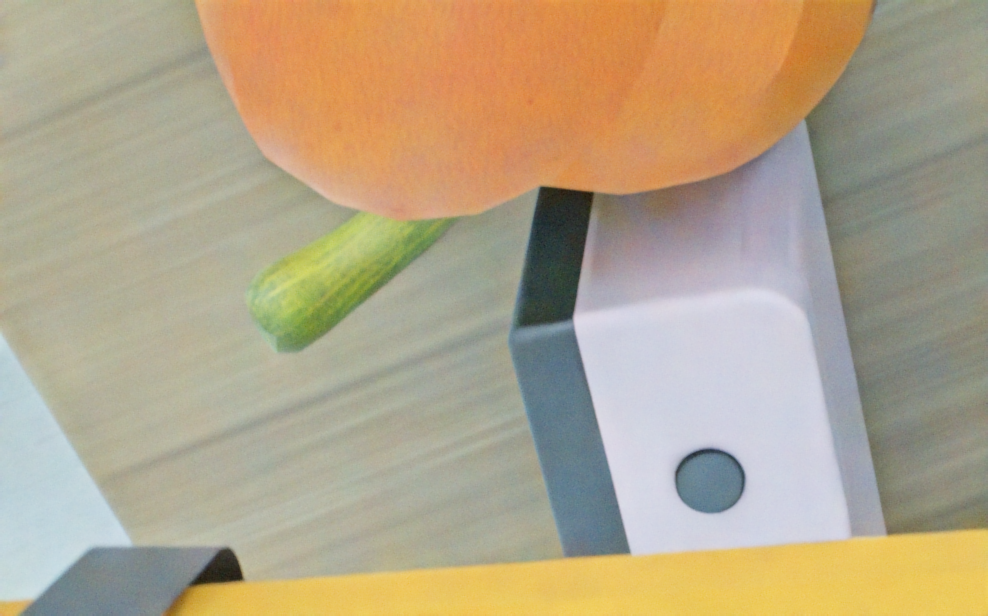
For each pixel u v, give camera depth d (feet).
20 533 2.883
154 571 0.352
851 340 1.075
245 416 1.100
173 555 0.360
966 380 1.082
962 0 1.003
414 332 1.079
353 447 1.106
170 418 1.101
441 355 1.083
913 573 0.347
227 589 0.355
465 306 1.072
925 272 1.059
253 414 1.099
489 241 1.058
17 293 1.075
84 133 1.040
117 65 1.026
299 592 0.352
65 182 1.051
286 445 1.106
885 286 1.063
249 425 1.102
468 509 1.119
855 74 1.019
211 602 0.350
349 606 0.346
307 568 1.135
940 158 1.035
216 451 1.108
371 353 1.084
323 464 1.110
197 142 1.041
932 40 1.012
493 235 1.057
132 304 1.076
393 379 1.089
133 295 1.074
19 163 1.047
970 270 1.058
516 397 1.092
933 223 1.049
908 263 1.057
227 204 1.053
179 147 1.042
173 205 1.054
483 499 1.116
